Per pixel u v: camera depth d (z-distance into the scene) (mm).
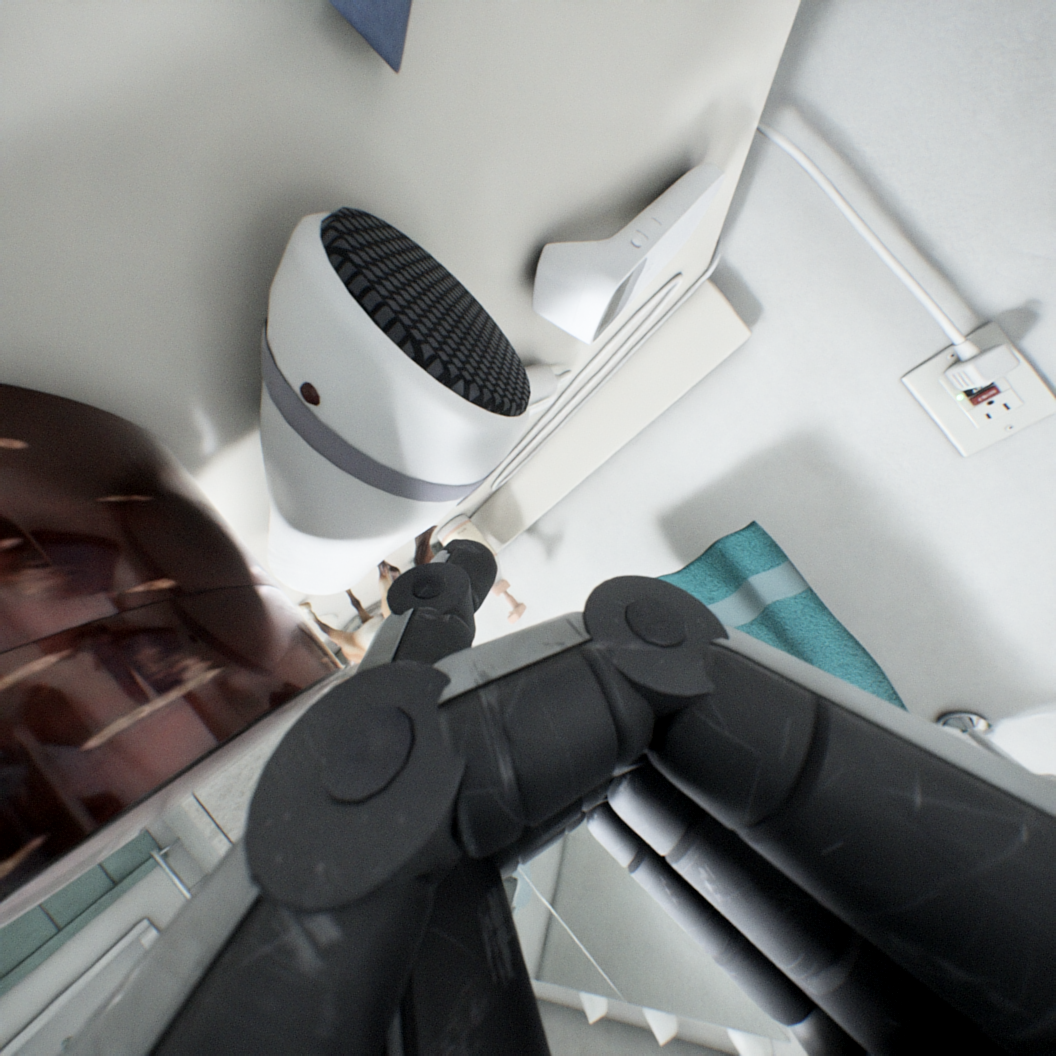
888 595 357
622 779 55
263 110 66
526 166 111
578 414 409
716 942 58
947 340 283
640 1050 845
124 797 54
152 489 85
